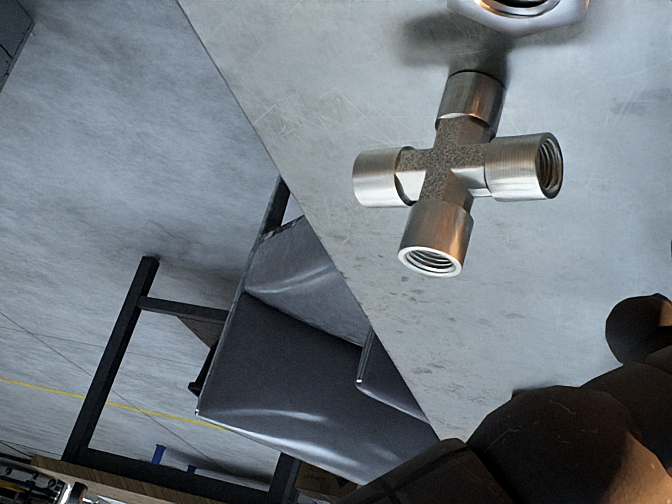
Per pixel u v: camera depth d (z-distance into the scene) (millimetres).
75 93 2384
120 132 2513
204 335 3339
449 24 239
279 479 2800
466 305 406
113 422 6870
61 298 4189
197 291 3555
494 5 206
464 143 246
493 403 525
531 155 228
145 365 4916
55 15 2077
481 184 240
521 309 393
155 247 3247
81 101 2414
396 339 472
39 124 2610
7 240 3646
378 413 2041
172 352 4507
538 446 84
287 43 267
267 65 280
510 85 255
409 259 245
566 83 247
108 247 3385
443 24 240
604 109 253
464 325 428
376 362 1443
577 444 82
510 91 257
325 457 2068
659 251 315
